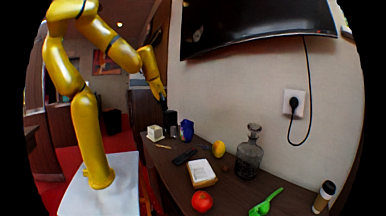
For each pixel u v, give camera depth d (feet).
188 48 2.318
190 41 2.232
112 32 0.834
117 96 11.187
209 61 2.173
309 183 0.745
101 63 9.128
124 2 4.816
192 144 2.216
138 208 0.747
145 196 1.830
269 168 1.297
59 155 2.434
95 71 8.815
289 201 0.712
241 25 1.228
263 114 1.380
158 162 1.565
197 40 2.027
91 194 0.662
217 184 1.190
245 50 1.492
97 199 0.648
